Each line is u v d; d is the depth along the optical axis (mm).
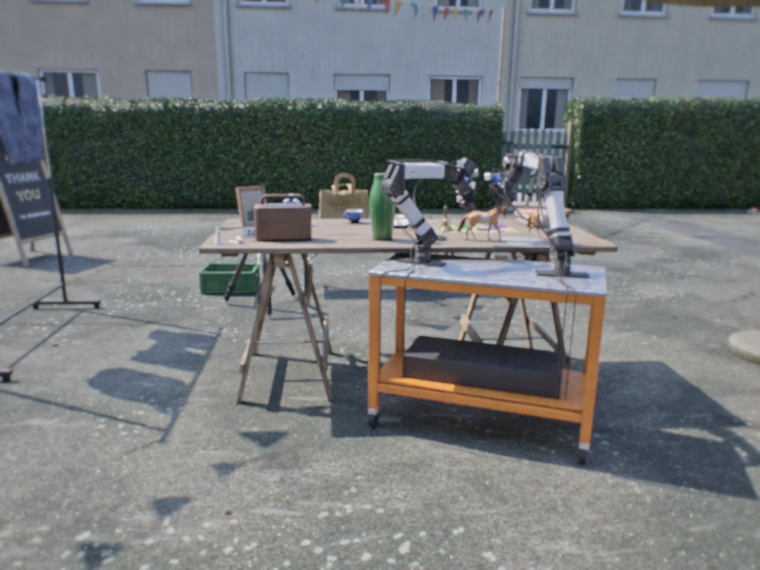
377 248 2587
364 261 5615
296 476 2235
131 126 8296
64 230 5692
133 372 3125
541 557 1836
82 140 8298
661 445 2480
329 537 1913
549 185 2366
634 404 2837
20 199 5292
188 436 2506
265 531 1937
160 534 1916
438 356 2526
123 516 2000
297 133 8471
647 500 2117
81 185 8452
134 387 2953
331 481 2208
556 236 2341
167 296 4451
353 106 8498
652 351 3495
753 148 9031
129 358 3305
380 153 8650
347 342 3579
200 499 2094
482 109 8626
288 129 8453
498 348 2622
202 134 8398
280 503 2078
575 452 2419
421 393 2473
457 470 2286
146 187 8518
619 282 4987
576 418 2295
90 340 3563
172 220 7705
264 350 3441
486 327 3867
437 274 2372
